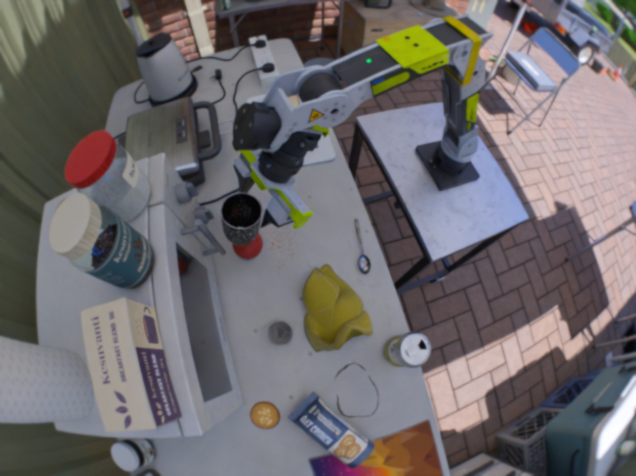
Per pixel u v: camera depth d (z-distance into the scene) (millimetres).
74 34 674
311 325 578
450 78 418
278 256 649
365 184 1577
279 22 1865
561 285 1371
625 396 516
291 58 908
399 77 326
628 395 502
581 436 579
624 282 1357
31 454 242
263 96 818
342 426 472
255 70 809
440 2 1483
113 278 293
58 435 386
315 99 317
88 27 781
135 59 1405
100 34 884
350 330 527
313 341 566
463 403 1163
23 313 444
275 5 1194
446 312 1330
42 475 223
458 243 655
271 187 436
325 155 735
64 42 622
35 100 529
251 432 511
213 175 724
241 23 1777
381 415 527
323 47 2015
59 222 227
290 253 652
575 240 1478
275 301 613
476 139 584
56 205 405
